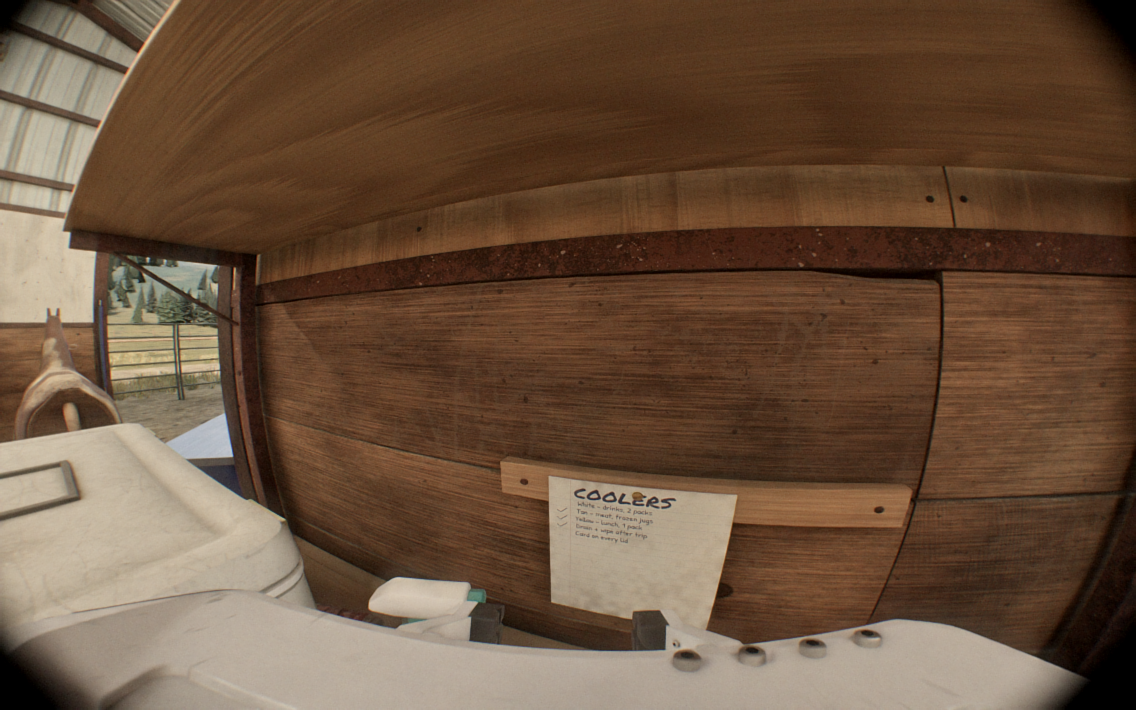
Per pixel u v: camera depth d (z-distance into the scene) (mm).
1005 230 201
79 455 245
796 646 51
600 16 120
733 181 293
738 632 298
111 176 192
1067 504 177
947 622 213
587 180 327
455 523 424
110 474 223
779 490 263
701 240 304
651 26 125
